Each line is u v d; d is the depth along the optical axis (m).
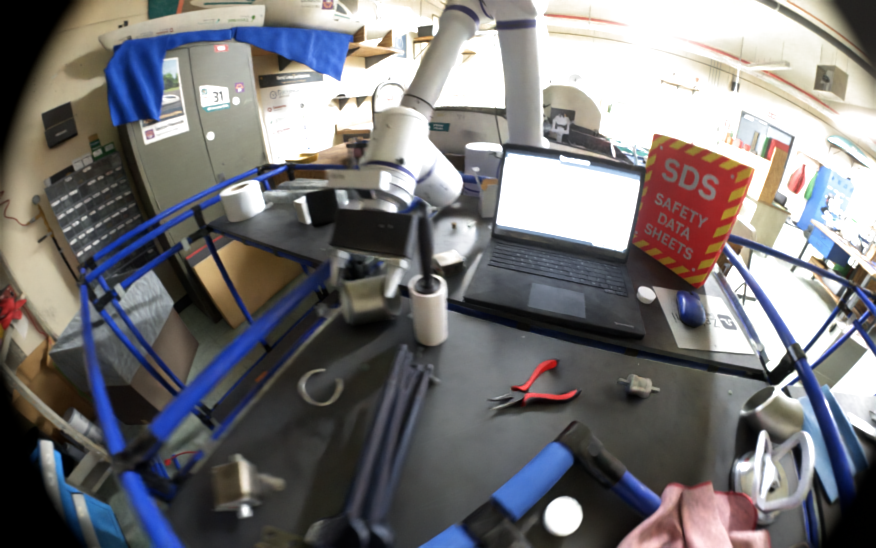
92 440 0.467
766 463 0.157
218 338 1.424
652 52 3.779
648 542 0.150
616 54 4.144
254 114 1.451
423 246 0.323
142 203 1.113
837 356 0.665
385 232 0.412
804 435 0.126
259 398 0.310
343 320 0.447
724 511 0.151
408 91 0.572
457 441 0.287
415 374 0.336
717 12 1.724
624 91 4.450
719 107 3.676
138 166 0.837
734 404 0.268
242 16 1.079
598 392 0.331
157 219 0.738
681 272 0.543
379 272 0.562
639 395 0.308
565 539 0.183
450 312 0.469
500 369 0.373
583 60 4.505
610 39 3.975
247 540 0.156
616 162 0.513
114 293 0.491
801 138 2.803
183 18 0.763
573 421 0.274
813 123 2.430
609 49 4.144
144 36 0.630
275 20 1.315
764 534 0.091
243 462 0.212
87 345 0.224
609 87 4.541
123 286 0.523
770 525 0.105
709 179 0.424
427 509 0.220
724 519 0.143
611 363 0.369
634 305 0.450
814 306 1.487
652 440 0.259
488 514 0.191
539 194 0.588
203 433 0.252
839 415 0.146
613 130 5.018
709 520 0.143
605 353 0.386
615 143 3.183
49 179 0.442
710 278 0.541
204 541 0.135
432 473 0.254
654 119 4.536
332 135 2.812
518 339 0.418
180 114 0.974
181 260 1.221
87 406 0.580
